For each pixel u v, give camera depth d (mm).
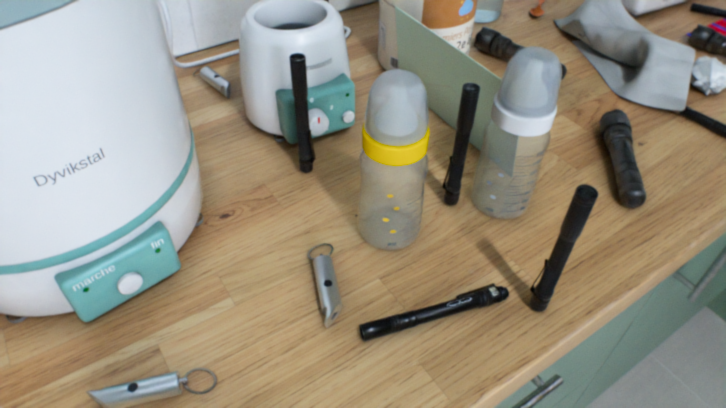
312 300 452
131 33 343
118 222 392
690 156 601
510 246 499
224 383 397
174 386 378
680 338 1464
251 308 445
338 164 580
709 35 762
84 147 341
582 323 439
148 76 371
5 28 271
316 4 582
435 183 560
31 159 321
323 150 596
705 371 1391
